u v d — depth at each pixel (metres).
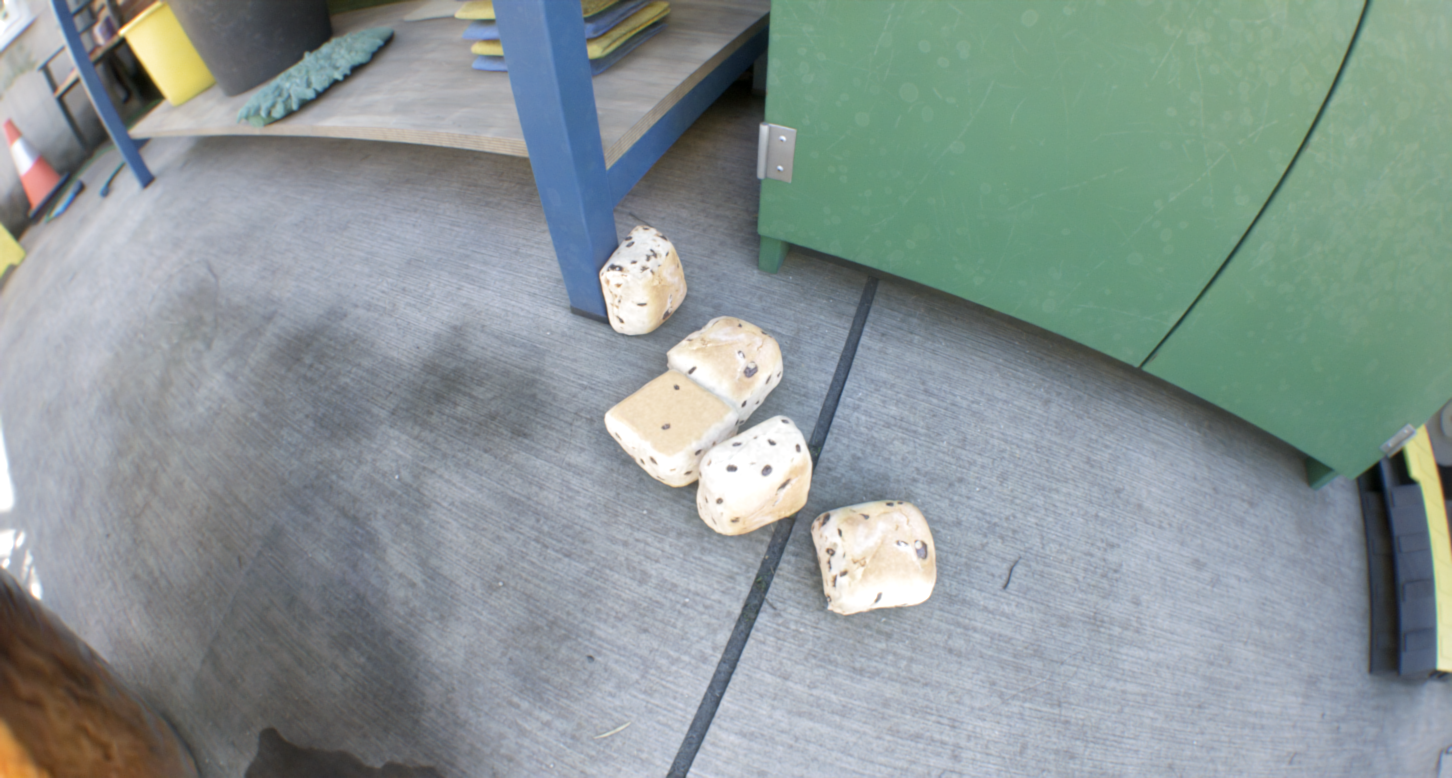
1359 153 0.147
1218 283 0.292
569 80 0.306
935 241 0.400
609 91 0.444
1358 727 0.212
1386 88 0.100
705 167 0.634
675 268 0.465
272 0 0.512
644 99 0.432
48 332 0.562
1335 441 0.304
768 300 0.513
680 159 0.645
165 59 0.576
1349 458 0.302
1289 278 0.248
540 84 0.300
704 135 0.677
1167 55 0.201
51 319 0.584
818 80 0.331
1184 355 0.357
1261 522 0.368
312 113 0.492
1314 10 0.110
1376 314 0.204
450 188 0.633
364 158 0.702
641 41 0.508
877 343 0.485
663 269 0.447
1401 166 0.123
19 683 0.087
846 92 0.330
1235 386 0.345
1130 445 0.423
